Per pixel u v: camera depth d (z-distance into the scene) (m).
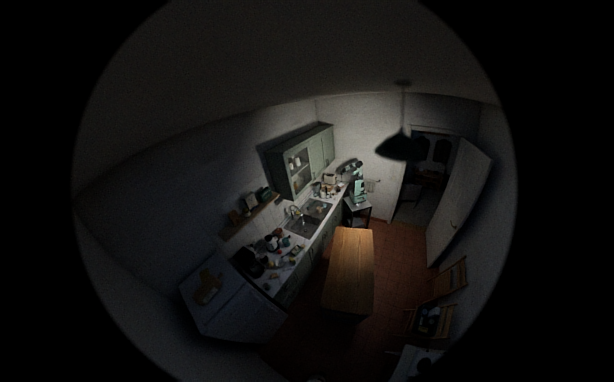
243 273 1.684
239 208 1.495
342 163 2.712
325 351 1.187
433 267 1.645
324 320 1.560
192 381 0.251
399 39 0.097
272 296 1.282
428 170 3.208
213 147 1.145
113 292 0.327
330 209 2.276
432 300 1.142
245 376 0.606
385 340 1.090
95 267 0.291
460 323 0.503
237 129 1.300
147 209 0.770
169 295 0.897
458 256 1.128
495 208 0.627
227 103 0.440
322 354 1.159
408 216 2.728
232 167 1.345
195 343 0.635
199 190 1.111
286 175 1.618
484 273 0.537
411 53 0.133
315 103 2.351
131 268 0.640
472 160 0.967
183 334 0.625
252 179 1.581
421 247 2.035
